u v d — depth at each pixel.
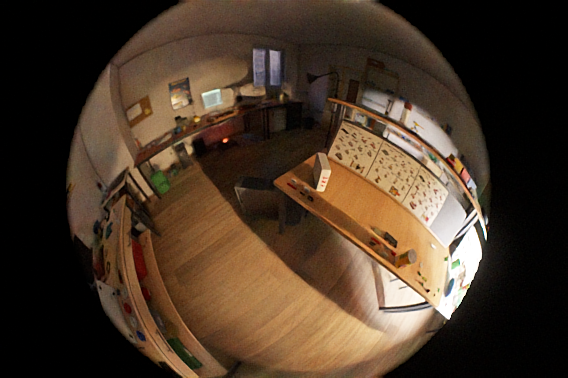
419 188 0.524
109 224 0.398
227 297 0.846
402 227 0.525
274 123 2.646
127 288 0.202
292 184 0.749
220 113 1.795
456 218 0.267
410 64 0.692
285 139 2.711
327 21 0.650
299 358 0.421
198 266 1.010
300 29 1.133
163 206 1.471
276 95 2.669
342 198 0.681
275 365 0.361
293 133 2.948
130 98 0.717
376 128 2.366
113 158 0.733
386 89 1.521
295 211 1.211
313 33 1.242
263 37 1.542
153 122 1.373
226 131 2.703
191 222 1.345
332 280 0.963
